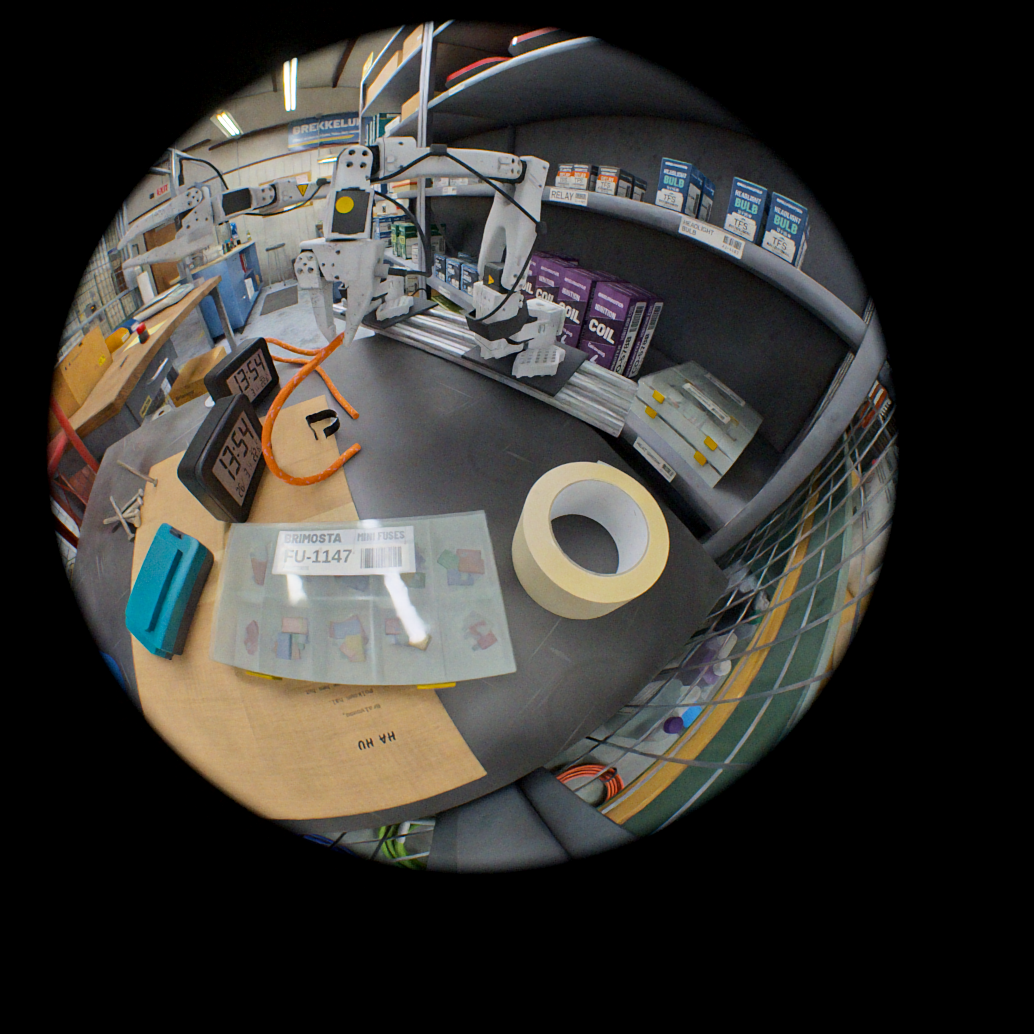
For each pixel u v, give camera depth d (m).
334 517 0.239
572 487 0.222
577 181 0.353
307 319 2.708
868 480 0.160
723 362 0.527
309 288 0.196
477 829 0.068
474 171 0.166
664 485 0.810
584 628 0.187
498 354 0.340
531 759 0.120
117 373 0.453
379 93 0.696
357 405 0.349
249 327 2.699
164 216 0.104
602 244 0.696
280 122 2.063
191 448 0.178
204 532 0.208
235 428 0.220
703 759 0.081
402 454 0.298
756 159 0.194
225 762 0.072
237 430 0.223
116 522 0.185
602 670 0.163
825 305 0.124
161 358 0.651
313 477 0.252
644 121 0.345
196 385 1.136
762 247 0.176
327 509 0.244
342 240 0.181
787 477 0.222
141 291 0.869
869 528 0.122
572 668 0.166
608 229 0.652
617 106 0.330
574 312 0.504
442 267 0.912
